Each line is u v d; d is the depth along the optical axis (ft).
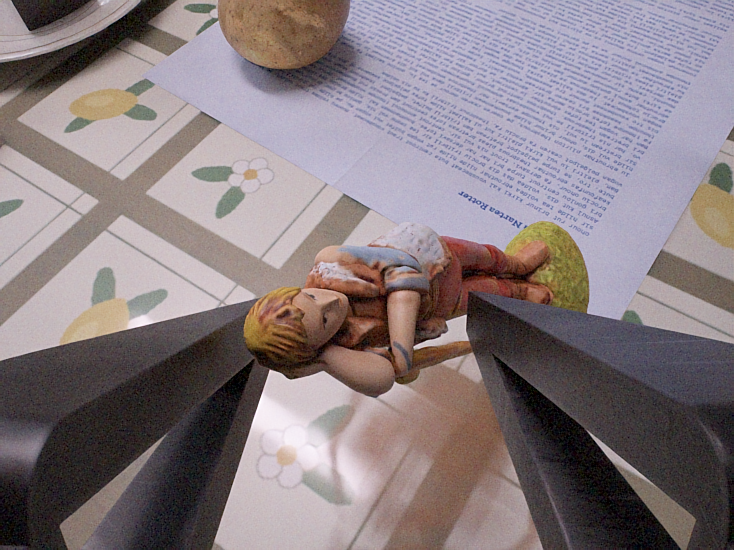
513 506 0.678
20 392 0.185
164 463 0.293
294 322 0.286
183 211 0.937
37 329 0.828
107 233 0.918
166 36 1.200
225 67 1.128
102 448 0.186
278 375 0.777
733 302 0.820
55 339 0.818
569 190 0.931
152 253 0.894
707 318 0.801
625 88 1.056
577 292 0.558
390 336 0.341
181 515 0.270
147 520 0.269
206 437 0.305
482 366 0.371
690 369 0.194
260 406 0.755
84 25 1.133
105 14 1.147
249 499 0.693
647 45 1.120
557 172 0.953
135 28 1.219
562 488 0.275
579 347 0.231
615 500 0.269
